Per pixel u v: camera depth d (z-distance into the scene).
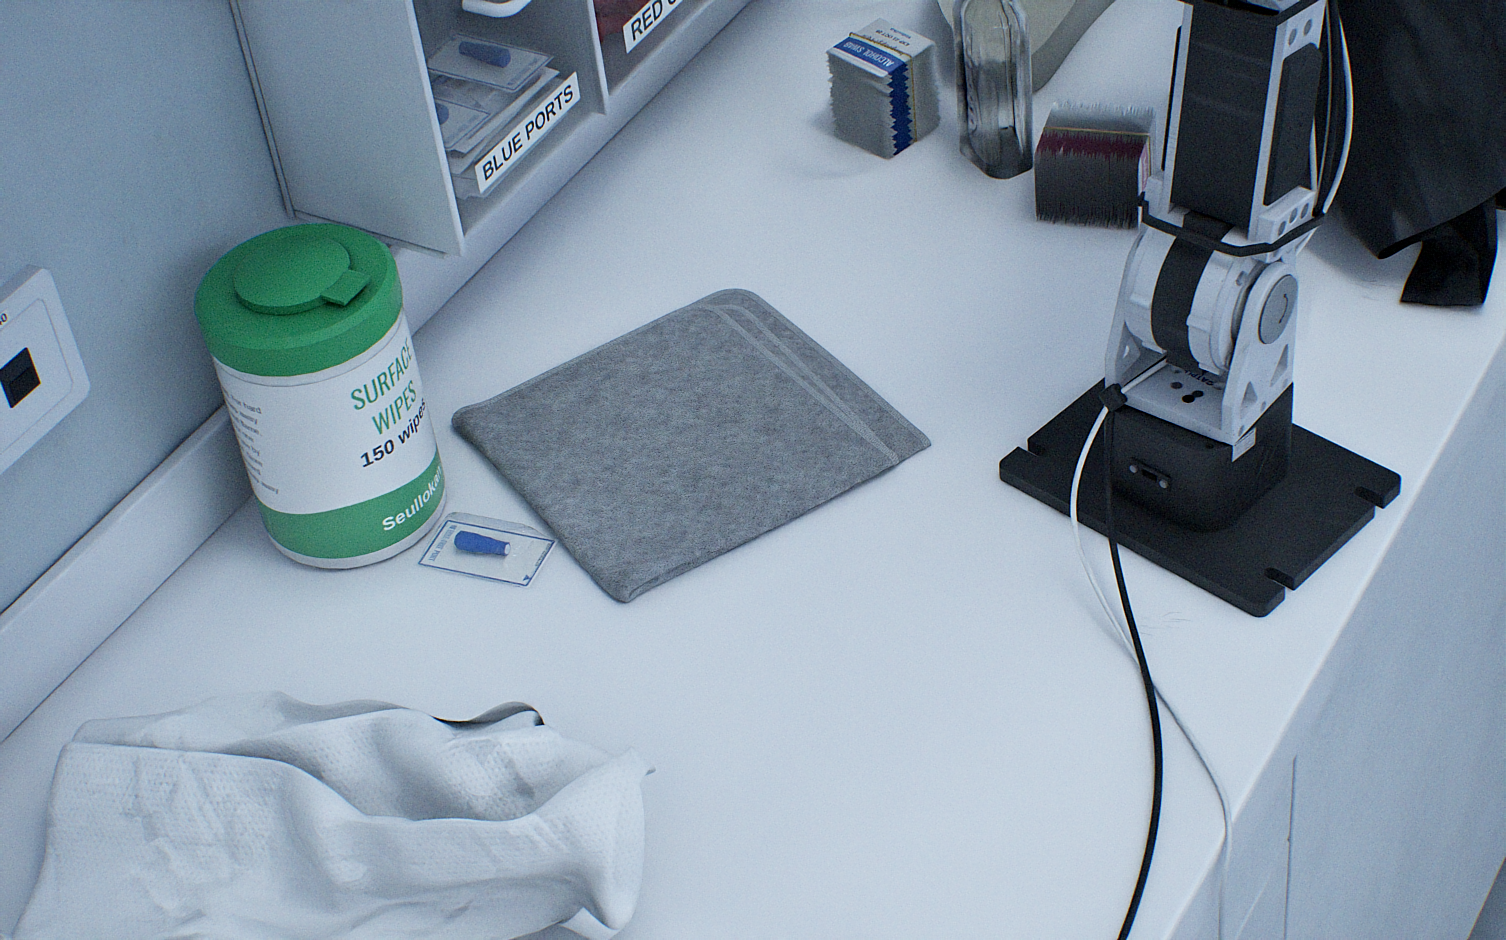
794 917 1.215
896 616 1.358
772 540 1.412
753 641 1.355
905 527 1.409
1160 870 1.213
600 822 1.176
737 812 1.267
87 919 1.241
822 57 1.772
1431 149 1.490
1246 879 1.394
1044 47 1.686
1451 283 1.492
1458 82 1.484
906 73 1.648
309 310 1.336
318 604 1.411
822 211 1.637
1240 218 1.288
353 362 1.342
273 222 1.455
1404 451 1.413
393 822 1.228
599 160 1.706
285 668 1.376
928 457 1.450
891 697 1.315
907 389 1.497
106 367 1.366
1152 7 1.777
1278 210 1.284
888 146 1.666
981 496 1.421
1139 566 1.367
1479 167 1.497
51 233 1.303
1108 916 1.196
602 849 1.179
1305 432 1.419
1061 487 1.406
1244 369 1.306
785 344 1.533
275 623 1.403
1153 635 1.328
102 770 1.265
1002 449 1.449
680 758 1.298
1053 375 1.493
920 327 1.539
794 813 1.263
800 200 1.649
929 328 1.537
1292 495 1.383
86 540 1.379
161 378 1.408
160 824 1.259
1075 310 1.536
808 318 1.556
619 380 1.517
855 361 1.521
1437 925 1.983
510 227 1.643
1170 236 1.306
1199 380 1.360
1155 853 1.221
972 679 1.318
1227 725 1.277
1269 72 1.243
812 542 1.407
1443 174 1.493
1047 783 1.261
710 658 1.349
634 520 1.423
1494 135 1.497
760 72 1.766
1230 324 1.299
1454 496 1.600
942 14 1.718
